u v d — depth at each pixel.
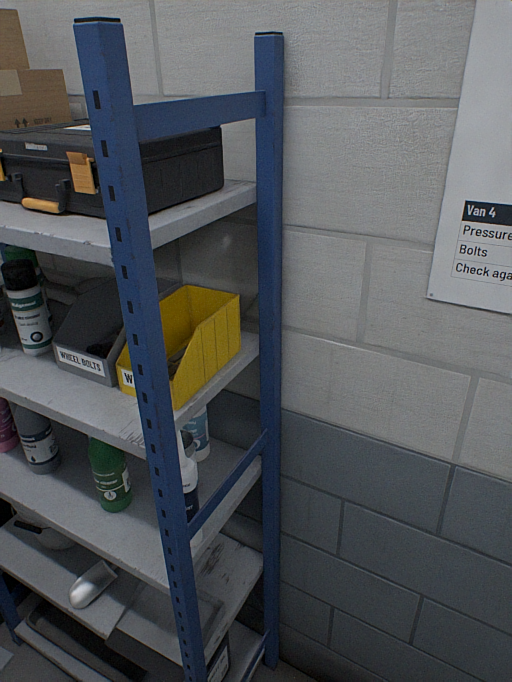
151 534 1.076
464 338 0.876
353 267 0.923
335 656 1.543
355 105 0.796
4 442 1.305
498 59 0.672
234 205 0.853
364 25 0.739
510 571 1.053
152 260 0.635
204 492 1.179
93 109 0.532
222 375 0.962
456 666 1.275
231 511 1.149
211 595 1.317
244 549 1.494
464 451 0.978
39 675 1.700
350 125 0.812
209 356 0.928
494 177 0.737
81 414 0.863
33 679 1.689
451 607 1.192
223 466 1.254
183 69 0.917
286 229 0.960
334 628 1.477
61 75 0.989
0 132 0.813
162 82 0.953
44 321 1.029
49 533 1.447
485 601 1.126
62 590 1.390
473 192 0.760
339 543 1.296
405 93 0.751
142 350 0.674
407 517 1.132
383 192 0.833
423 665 1.342
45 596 1.386
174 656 1.224
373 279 0.914
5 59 0.920
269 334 1.043
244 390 1.217
